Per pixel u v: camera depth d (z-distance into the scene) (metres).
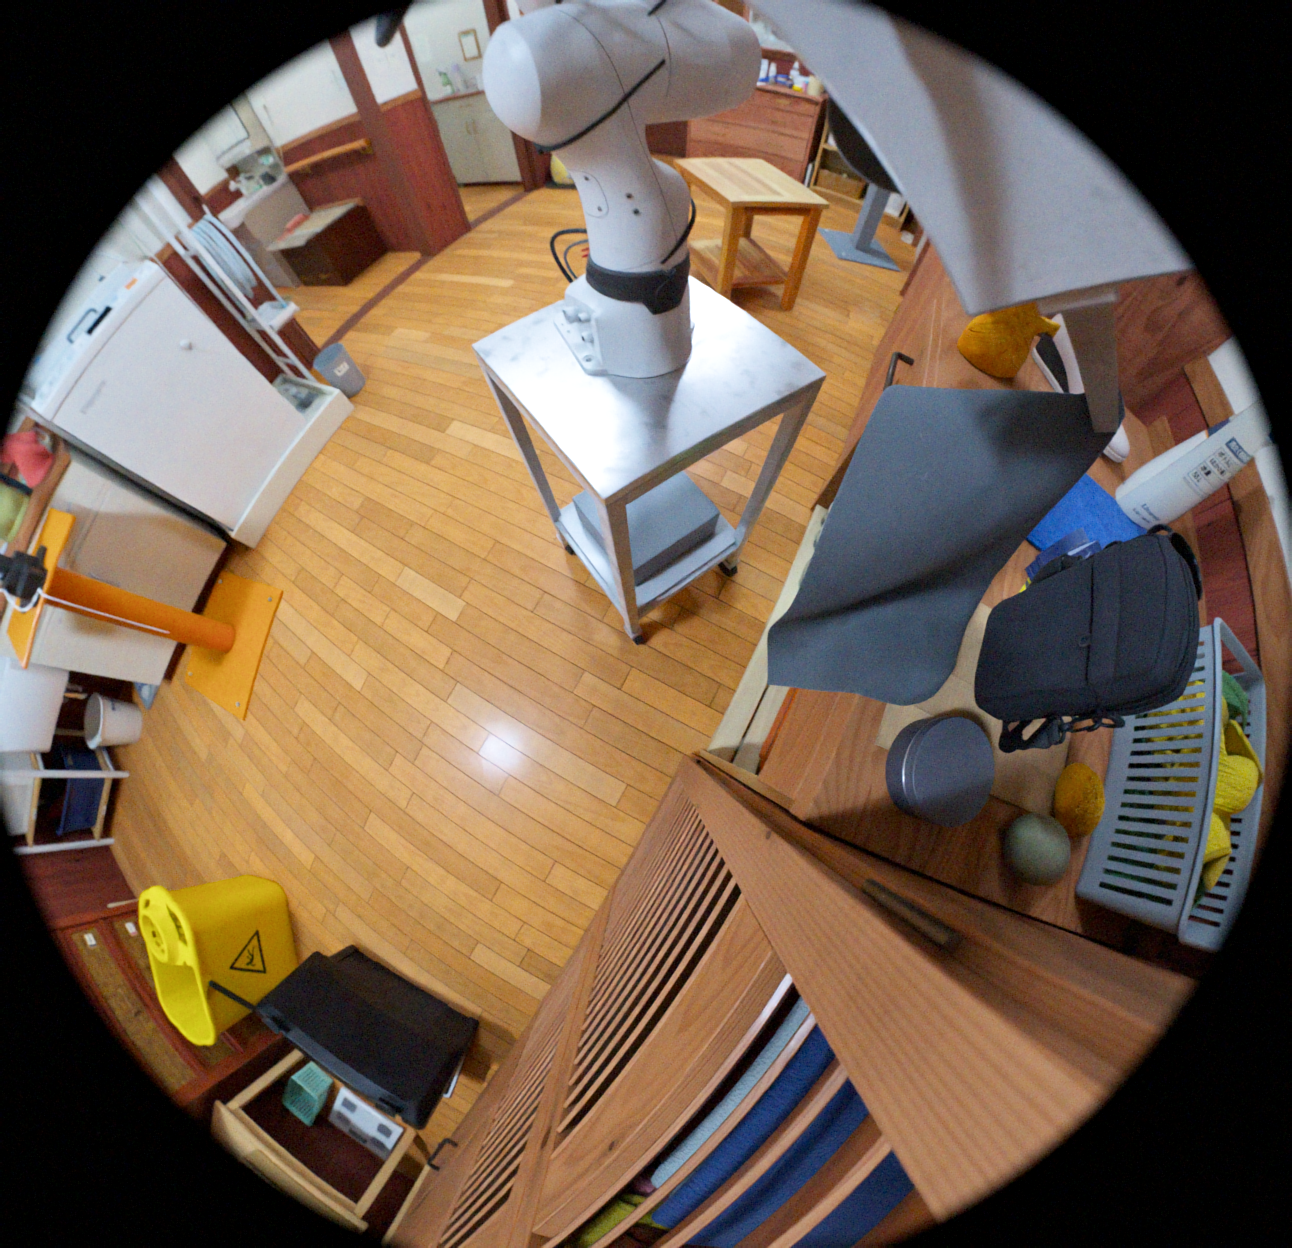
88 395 0.458
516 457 1.320
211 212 0.667
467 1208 0.204
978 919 0.121
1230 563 0.215
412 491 1.306
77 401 0.433
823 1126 0.126
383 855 1.003
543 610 1.177
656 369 0.450
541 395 0.457
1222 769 0.142
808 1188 0.055
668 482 0.908
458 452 1.339
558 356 0.475
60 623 0.605
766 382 0.454
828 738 0.304
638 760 1.066
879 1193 0.100
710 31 0.118
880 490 0.179
